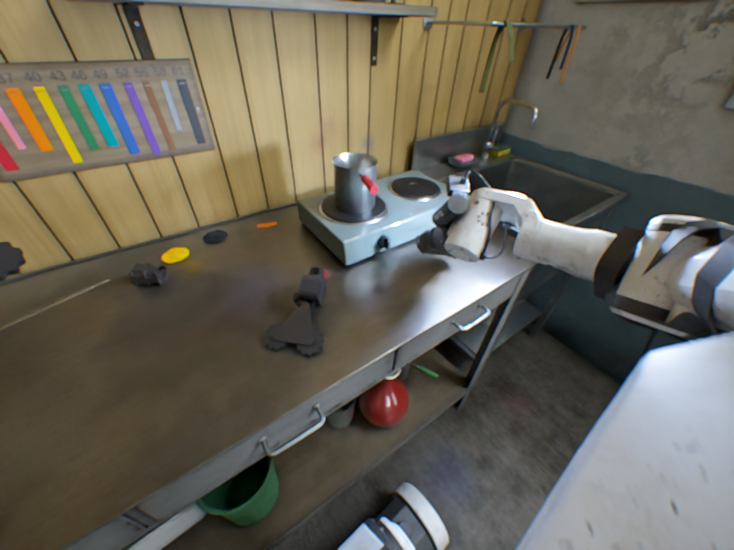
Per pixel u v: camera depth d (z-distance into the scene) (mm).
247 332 582
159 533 771
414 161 1197
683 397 83
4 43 528
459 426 1276
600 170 1217
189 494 458
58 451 415
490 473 1144
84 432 435
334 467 991
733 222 973
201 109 737
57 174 657
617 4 1017
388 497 1078
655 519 60
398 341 574
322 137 965
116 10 584
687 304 307
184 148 760
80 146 649
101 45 593
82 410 459
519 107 1388
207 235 830
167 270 719
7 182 620
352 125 1002
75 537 347
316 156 987
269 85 799
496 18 1103
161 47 643
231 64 728
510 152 1496
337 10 664
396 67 980
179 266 732
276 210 961
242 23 698
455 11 993
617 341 1391
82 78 598
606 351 1448
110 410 460
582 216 958
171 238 824
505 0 1083
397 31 918
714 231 314
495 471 1150
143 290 664
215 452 419
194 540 844
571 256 424
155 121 699
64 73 582
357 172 710
